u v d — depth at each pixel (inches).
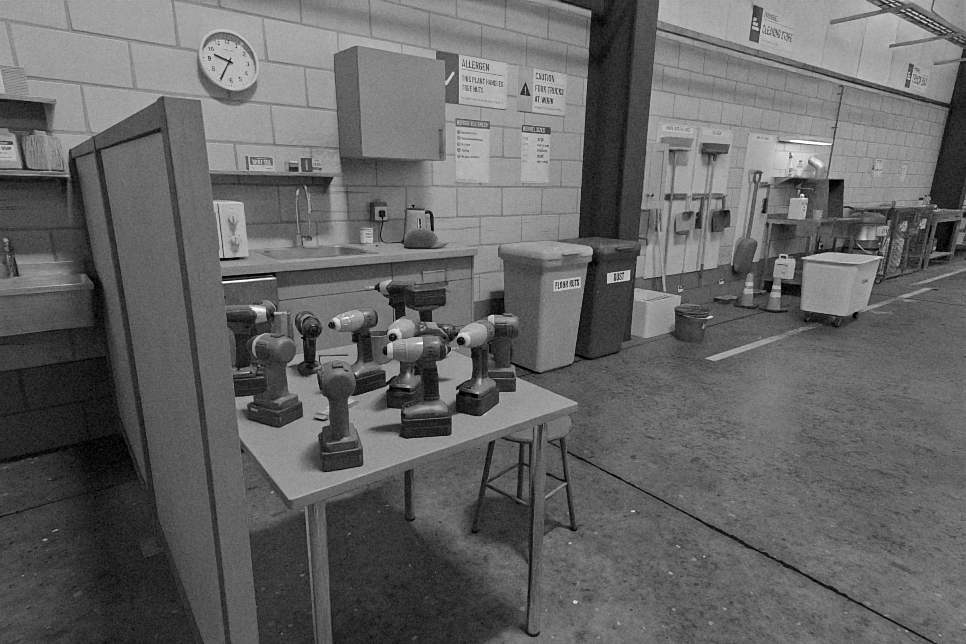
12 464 102.02
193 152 33.02
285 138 122.13
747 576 74.81
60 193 99.38
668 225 211.69
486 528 83.97
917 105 349.29
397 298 73.22
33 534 82.30
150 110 35.84
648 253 211.56
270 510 88.07
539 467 58.85
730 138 229.71
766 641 64.41
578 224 185.11
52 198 100.27
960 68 378.93
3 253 97.84
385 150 124.41
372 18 128.68
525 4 154.08
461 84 146.46
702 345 181.72
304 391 59.50
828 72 269.13
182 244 33.71
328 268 110.25
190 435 45.65
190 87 109.56
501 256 152.65
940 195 398.05
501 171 160.64
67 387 107.26
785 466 104.11
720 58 214.70
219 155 114.95
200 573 52.35
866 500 93.52
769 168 254.34
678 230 214.55
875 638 65.37
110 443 110.00
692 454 108.01
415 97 126.33
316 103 124.70
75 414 108.95
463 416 53.58
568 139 174.40
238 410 54.45
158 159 38.49
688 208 215.51
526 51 157.58
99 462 102.72
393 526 84.21
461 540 81.11
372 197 137.49
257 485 95.20
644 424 121.13
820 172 273.30
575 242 159.78
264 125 119.05
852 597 71.61
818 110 272.26
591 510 88.97
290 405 51.58
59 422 107.67
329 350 74.01
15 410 103.28
